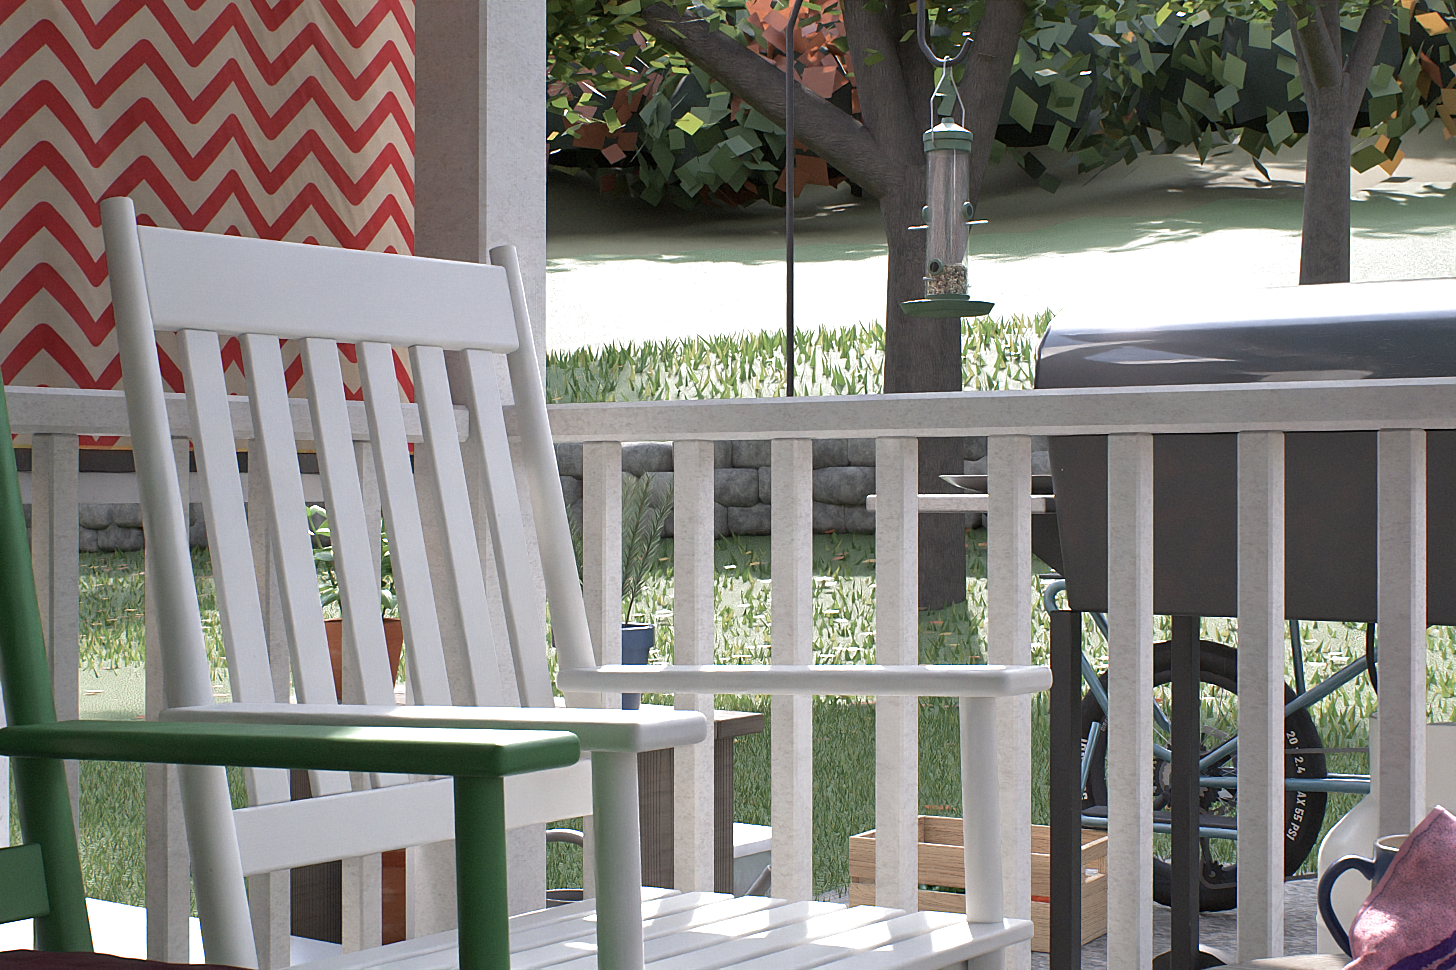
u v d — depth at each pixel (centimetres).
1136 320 251.9
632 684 200.7
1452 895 133.8
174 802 201.6
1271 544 181.2
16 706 158.9
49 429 187.9
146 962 133.7
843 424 204.3
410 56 251.9
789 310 372.8
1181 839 285.1
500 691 200.6
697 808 218.0
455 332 207.2
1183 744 284.9
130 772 600.6
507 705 233.6
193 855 170.6
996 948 175.2
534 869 237.1
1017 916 195.9
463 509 202.8
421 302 204.6
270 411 187.2
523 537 208.3
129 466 218.9
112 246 178.5
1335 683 382.5
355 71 243.3
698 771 218.1
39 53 208.6
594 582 226.0
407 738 132.3
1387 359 230.3
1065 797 256.6
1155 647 403.7
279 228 235.0
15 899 154.4
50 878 156.9
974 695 177.5
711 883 219.8
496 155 232.3
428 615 195.9
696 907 195.8
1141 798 188.8
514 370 213.9
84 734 150.5
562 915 192.4
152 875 201.8
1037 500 257.9
